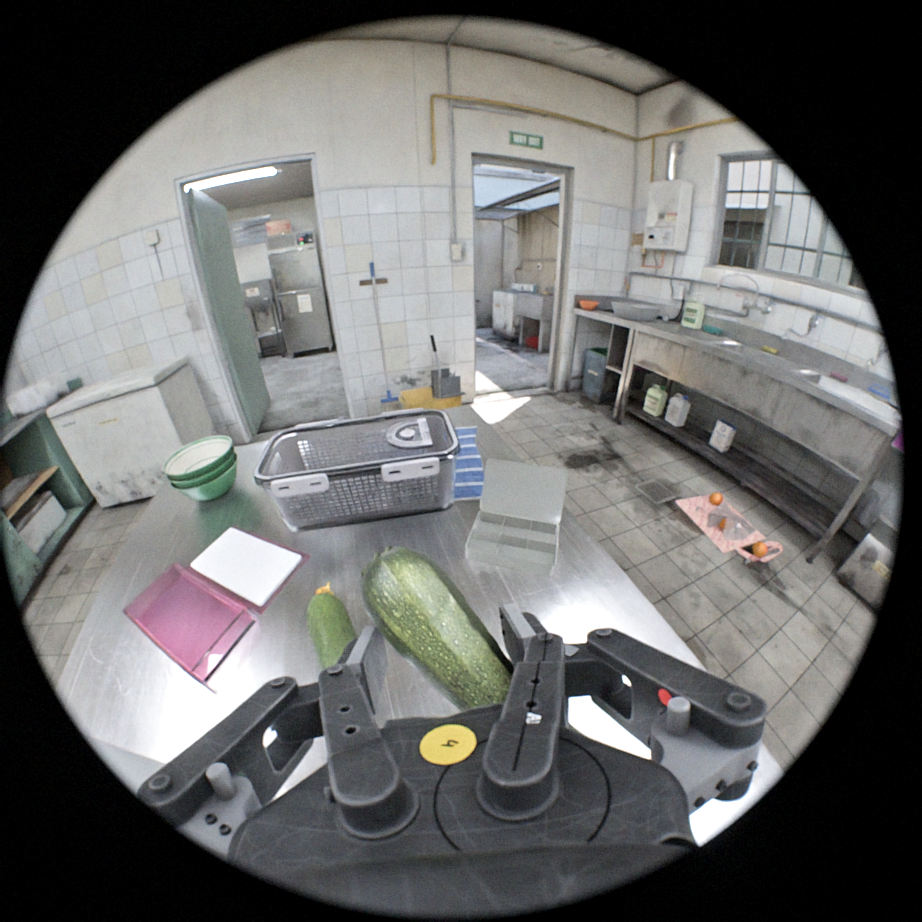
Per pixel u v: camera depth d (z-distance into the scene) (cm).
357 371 251.1
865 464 88.6
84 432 146.9
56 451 148.6
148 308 173.5
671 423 216.7
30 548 122.6
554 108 174.3
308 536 48.2
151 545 45.7
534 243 461.2
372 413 274.3
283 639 33.7
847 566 101.5
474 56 141.8
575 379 311.9
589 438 236.0
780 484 150.6
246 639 33.4
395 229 202.5
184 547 45.7
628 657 7.7
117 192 124.4
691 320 205.6
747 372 140.8
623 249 255.0
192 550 45.2
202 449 58.8
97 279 147.7
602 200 225.2
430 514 51.8
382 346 236.3
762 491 146.9
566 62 145.6
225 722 6.6
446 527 49.2
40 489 151.0
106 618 32.9
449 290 237.8
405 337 248.1
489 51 140.8
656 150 186.6
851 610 92.4
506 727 5.3
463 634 11.7
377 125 159.1
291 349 482.7
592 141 194.3
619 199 227.4
